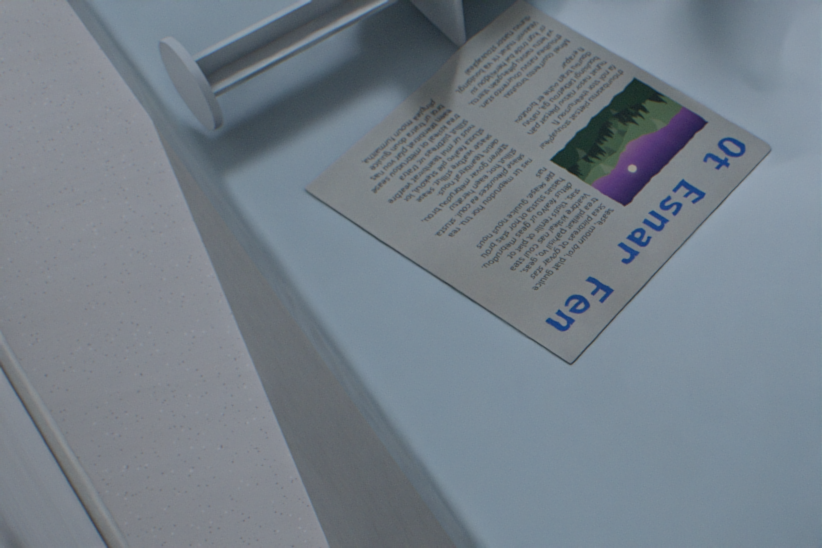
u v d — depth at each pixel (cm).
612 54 48.0
